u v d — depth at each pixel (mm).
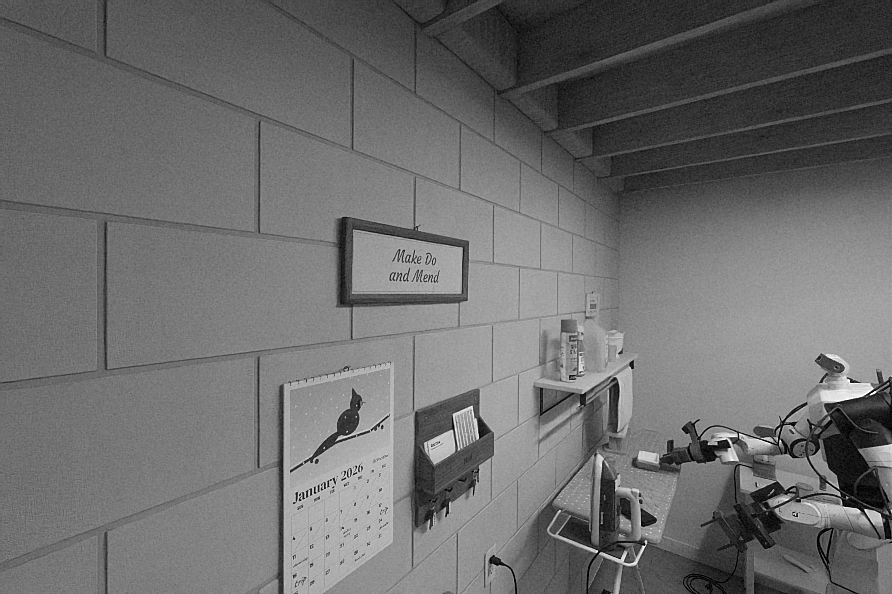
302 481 722
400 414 950
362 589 857
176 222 564
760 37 1215
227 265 621
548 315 1711
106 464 503
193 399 583
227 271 621
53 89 460
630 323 2722
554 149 1745
